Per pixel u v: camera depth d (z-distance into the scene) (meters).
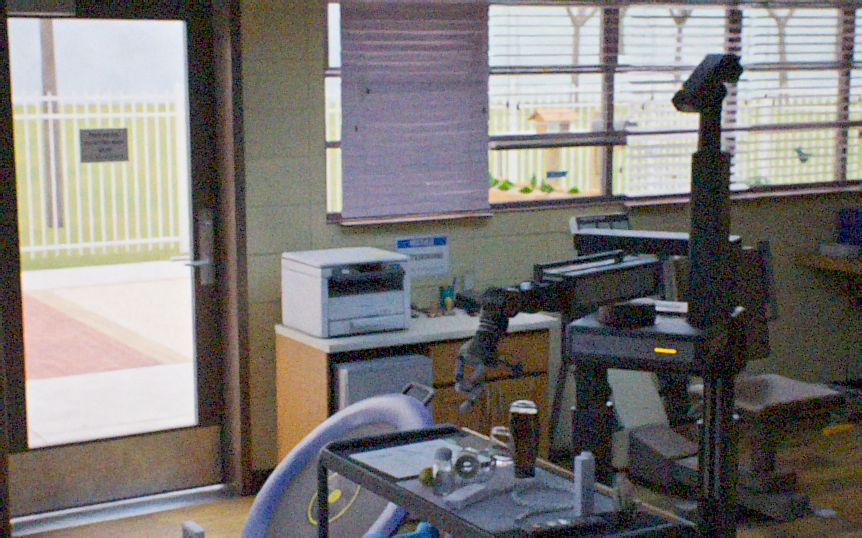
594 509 3.042
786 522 5.880
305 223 6.219
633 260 3.674
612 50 6.938
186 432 6.233
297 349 5.906
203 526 5.840
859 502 6.146
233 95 5.968
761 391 5.680
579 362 3.920
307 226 6.225
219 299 6.230
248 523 4.502
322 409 5.746
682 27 7.027
